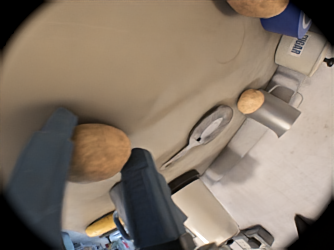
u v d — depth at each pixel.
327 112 0.207
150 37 0.071
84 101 0.074
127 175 0.089
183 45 0.088
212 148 0.339
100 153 0.064
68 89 0.063
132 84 0.087
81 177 0.060
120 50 0.067
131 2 0.051
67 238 2.123
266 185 0.360
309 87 0.228
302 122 0.258
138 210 0.068
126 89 0.087
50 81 0.055
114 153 0.071
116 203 0.148
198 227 0.252
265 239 0.332
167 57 0.088
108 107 0.087
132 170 0.090
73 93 0.067
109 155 0.068
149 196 0.068
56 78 0.056
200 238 0.241
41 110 0.060
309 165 0.254
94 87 0.072
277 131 0.234
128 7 0.052
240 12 0.072
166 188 0.078
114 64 0.070
